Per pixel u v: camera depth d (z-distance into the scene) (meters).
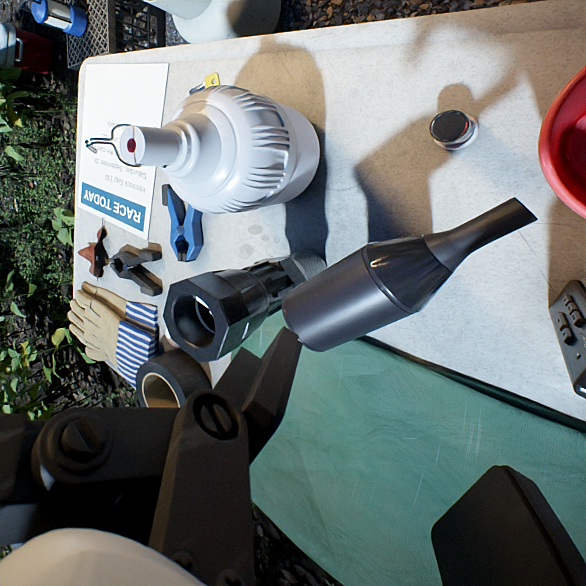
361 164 0.319
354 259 0.186
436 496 0.305
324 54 0.330
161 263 0.520
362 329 0.185
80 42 1.442
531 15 0.236
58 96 2.067
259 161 0.257
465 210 0.272
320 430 0.372
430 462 0.305
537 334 0.252
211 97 0.268
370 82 0.306
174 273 0.503
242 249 0.419
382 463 0.333
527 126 0.243
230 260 0.433
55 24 1.327
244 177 0.259
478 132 0.261
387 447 0.328
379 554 0.330
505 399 0.266
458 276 0.280
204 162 0.255
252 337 0.406
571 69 0.227
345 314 0.183
